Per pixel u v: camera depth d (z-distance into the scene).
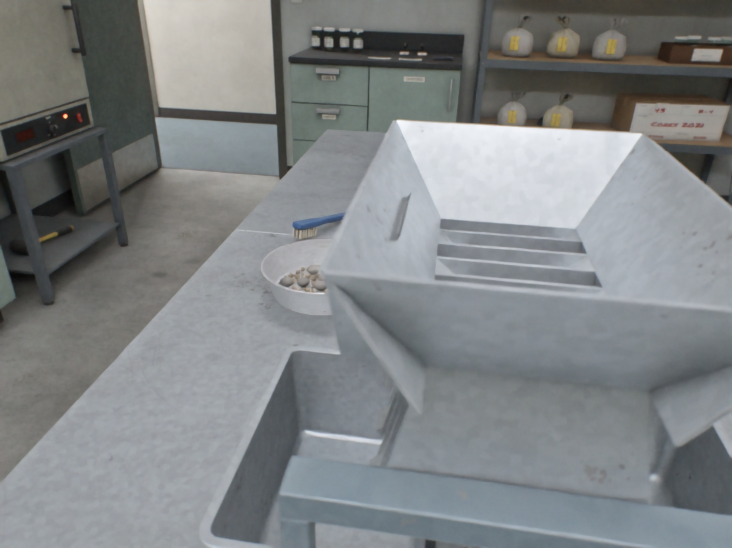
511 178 0.476
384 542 0.497
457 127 0.484
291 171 1.441
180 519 0.517
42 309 2.453
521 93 3.322
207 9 5.204
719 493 0.468
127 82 3.692
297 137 3.360
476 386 0.299
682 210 0.351
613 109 3.556
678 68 2.987
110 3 3.445
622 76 3.465
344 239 0.271
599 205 0.455
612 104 3.544
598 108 3.566
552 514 0.307
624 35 3.366
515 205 0.475
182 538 0.500
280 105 3.847
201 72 5.471
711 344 0.237
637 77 3.455
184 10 5.239
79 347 2.213
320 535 0.502
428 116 3.191
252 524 0.475
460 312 0.245
